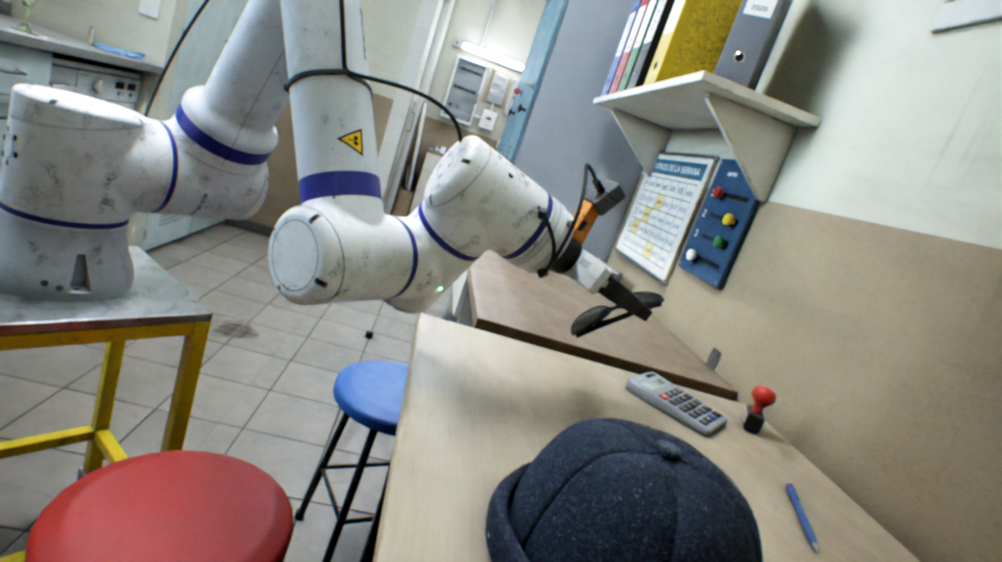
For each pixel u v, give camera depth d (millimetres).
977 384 644
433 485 464
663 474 371
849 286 872
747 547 355
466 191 581
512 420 626
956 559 611
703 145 1515
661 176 1698
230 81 834
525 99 1955
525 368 797
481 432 577
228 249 3058
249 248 3196
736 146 1115
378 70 3367
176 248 2808
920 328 734
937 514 645
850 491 764
